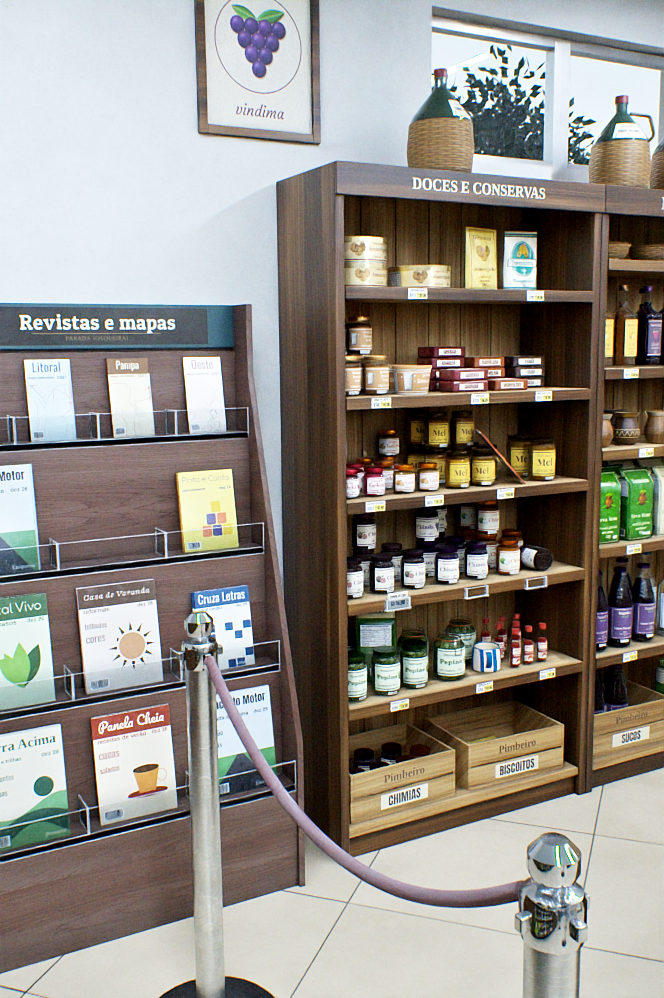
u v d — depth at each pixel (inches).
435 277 113.13
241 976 93.74
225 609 107.69
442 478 120.79
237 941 99.27
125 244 107.51
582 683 128.13
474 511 128.37
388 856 115.46
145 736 101.30
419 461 123.95
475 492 115.76
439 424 119.63
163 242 109.48
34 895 95.13
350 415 122.25
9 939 94.50
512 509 136.36
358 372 108.25
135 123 106.38
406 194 105.90
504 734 137.97
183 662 80.61
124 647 102.02
